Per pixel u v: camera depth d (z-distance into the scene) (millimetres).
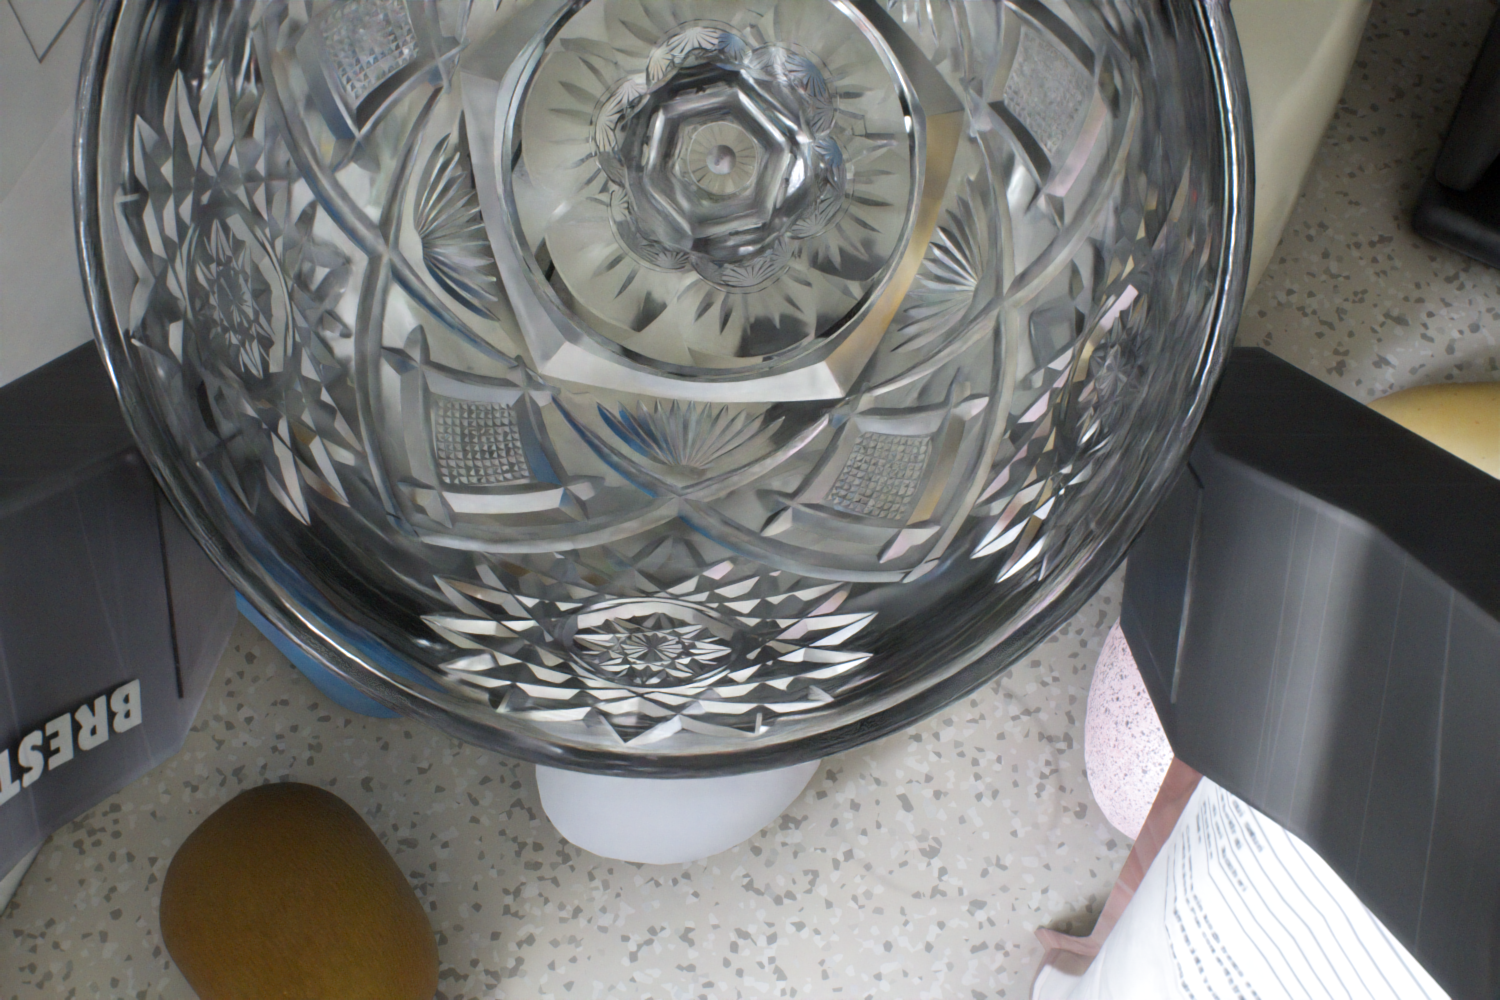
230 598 155
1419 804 118
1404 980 267
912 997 448
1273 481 127
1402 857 121
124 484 128
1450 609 113
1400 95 560
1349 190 546
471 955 450
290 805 420
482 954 450
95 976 446
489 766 469
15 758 125
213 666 149
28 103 316
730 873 459
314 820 419
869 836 464
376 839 431
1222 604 133
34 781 128
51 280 364
